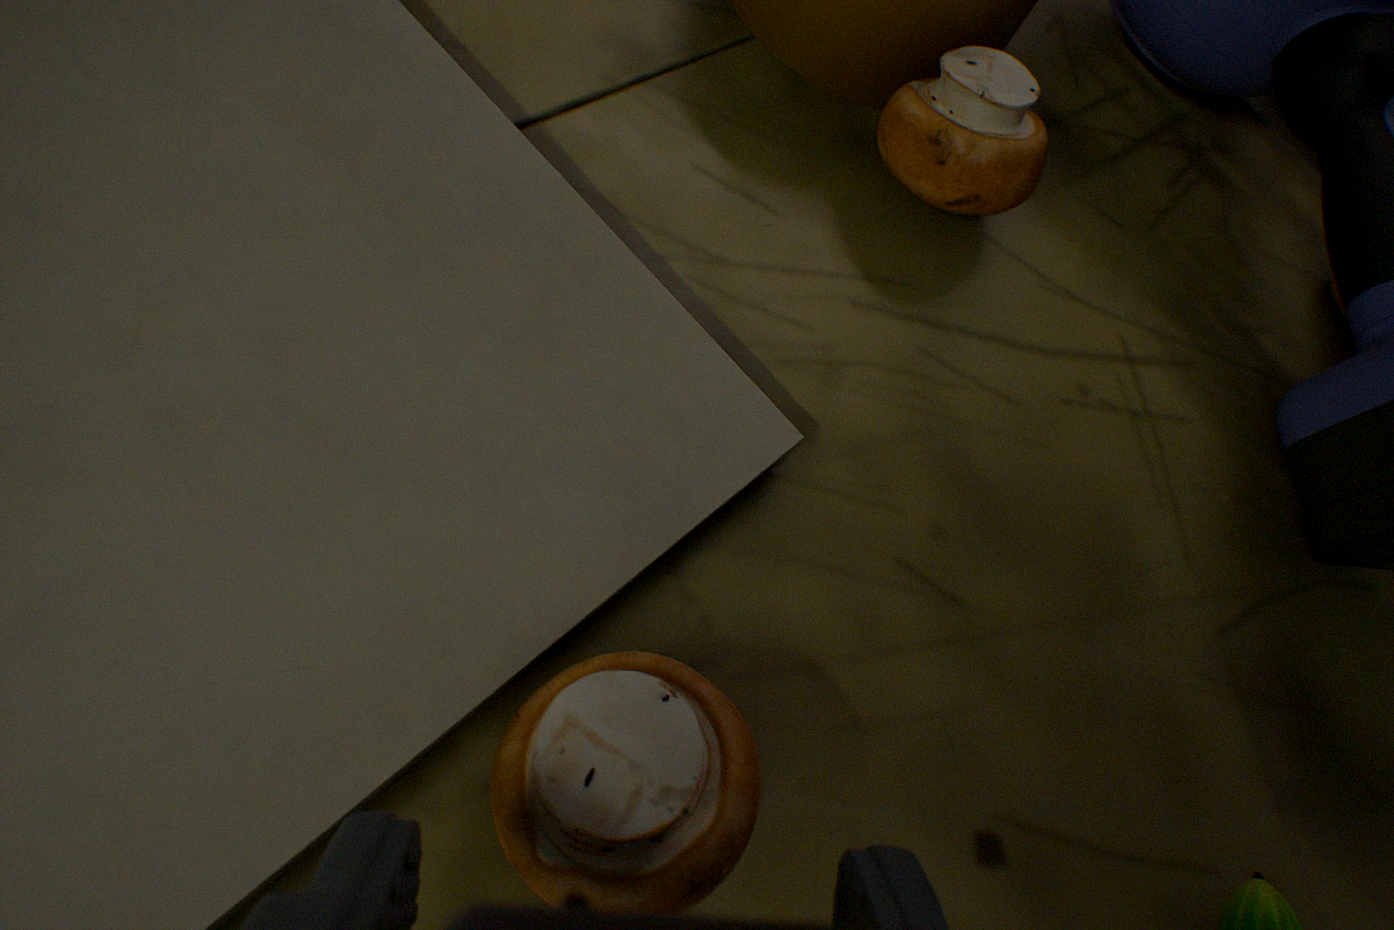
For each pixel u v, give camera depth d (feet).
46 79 0.801
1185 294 1.192
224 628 0.673
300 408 0.753
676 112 1.058
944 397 1.010
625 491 0.808
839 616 0.868
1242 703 0.965
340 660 0.687
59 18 0.828
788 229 1.039
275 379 0.756
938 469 0.969
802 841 0.776
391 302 0.814
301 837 0.637
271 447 0.734
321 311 0.791
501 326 0.836
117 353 0.728
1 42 0.803
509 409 0.806
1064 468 1.020
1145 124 1.309
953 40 1.090
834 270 1.035
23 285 0.728
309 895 0.450
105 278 0.748
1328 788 0.954
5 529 0.658
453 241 0.856
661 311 0.894
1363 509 0.965
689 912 0.729
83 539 0.670
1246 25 1.170
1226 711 0.955
